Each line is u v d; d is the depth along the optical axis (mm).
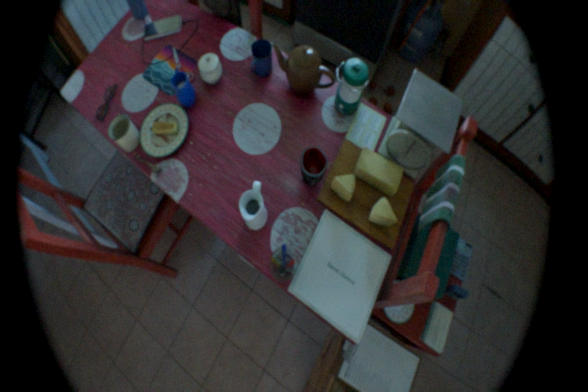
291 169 822
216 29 1024
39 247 546
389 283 780
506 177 1619
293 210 778
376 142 852
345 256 730
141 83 938
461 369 1250
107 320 1335
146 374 1253
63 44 1587
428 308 951
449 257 926
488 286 1391
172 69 956
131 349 1291
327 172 818
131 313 1354
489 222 1518
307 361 1288
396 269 793
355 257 729
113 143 856
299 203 785
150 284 1406
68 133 1735
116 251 888
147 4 1093
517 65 1144
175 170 821
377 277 711
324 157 716
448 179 583
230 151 842
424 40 1694
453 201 549
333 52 1760
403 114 650
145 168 824
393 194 775
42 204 1554
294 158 834
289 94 915
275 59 968
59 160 1663
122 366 1259
